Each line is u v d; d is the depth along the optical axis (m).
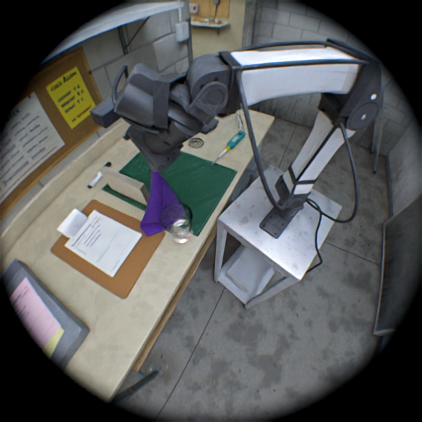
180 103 0.248
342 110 0.270
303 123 2.407
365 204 1.759
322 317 1.243
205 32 2.062
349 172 1.986
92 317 0.472
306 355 1.118
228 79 0.225
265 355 1.129
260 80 0.236
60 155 0.640
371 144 2.159
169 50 0.914
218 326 1.227
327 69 0.235
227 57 0.227
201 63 0.234
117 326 0.464
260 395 1.002
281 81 0.245
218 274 1.183
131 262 0.555
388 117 1.828
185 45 1.000
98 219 0.630
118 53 0.681
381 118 1.550
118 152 0.816
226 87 0.233
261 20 1.730
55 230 0.610
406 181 1.577
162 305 0.496
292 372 1.068
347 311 1.256
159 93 0.231
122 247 0.577
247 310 1.281
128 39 0.690
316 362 1.091
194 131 0.288
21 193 0.556
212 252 1.504
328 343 1.150
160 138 0.307
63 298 0.494
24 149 0.514
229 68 0.216
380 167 2.045
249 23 1.654
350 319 1.225
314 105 2.173
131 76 0.215
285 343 1.164
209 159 0.792
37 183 0.614
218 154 0.808
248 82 0.232
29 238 0.591
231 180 0.730
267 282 1.257
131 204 0.668
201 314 1.267
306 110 2.262
